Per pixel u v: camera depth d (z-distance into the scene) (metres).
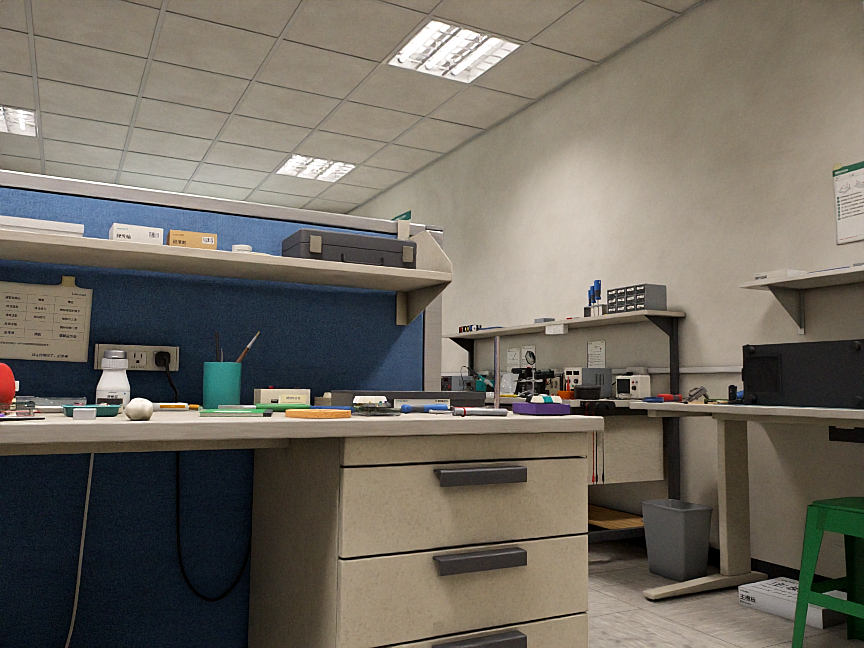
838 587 2.207
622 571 3.046
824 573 2.705
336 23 3.622
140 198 1.475
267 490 1.394
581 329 4.051
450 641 1.089
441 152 5.592
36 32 3.757
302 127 5.079
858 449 2.613
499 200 4.899
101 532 1.400
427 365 1.758
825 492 2.717
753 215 3.067
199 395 1.504
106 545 1.402
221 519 1.507
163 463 1.461
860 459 2.605
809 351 2.160
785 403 2.222
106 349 1.396
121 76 4.284
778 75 2.992
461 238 5.349
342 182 6.456
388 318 1.720
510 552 1.121
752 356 2.330
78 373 1.401
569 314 4.154
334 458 1.065
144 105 4.725
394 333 1.725
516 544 1.157
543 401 1.249
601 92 4.000
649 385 3.335
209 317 1.525
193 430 0.918
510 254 4.743
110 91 4.499
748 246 3.081
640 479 3.286
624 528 3.179
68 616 1.363
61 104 4.727
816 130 2.826
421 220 5.977
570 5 3.424
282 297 1.602
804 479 2.796
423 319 1.771
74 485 1.384
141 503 1.437
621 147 3.830
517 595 1.151
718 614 2.479
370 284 1.615
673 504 3.136
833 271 2.476
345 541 1.023
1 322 1.343
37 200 1.389
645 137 3.673
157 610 1.436
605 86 3.972
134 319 1.455
